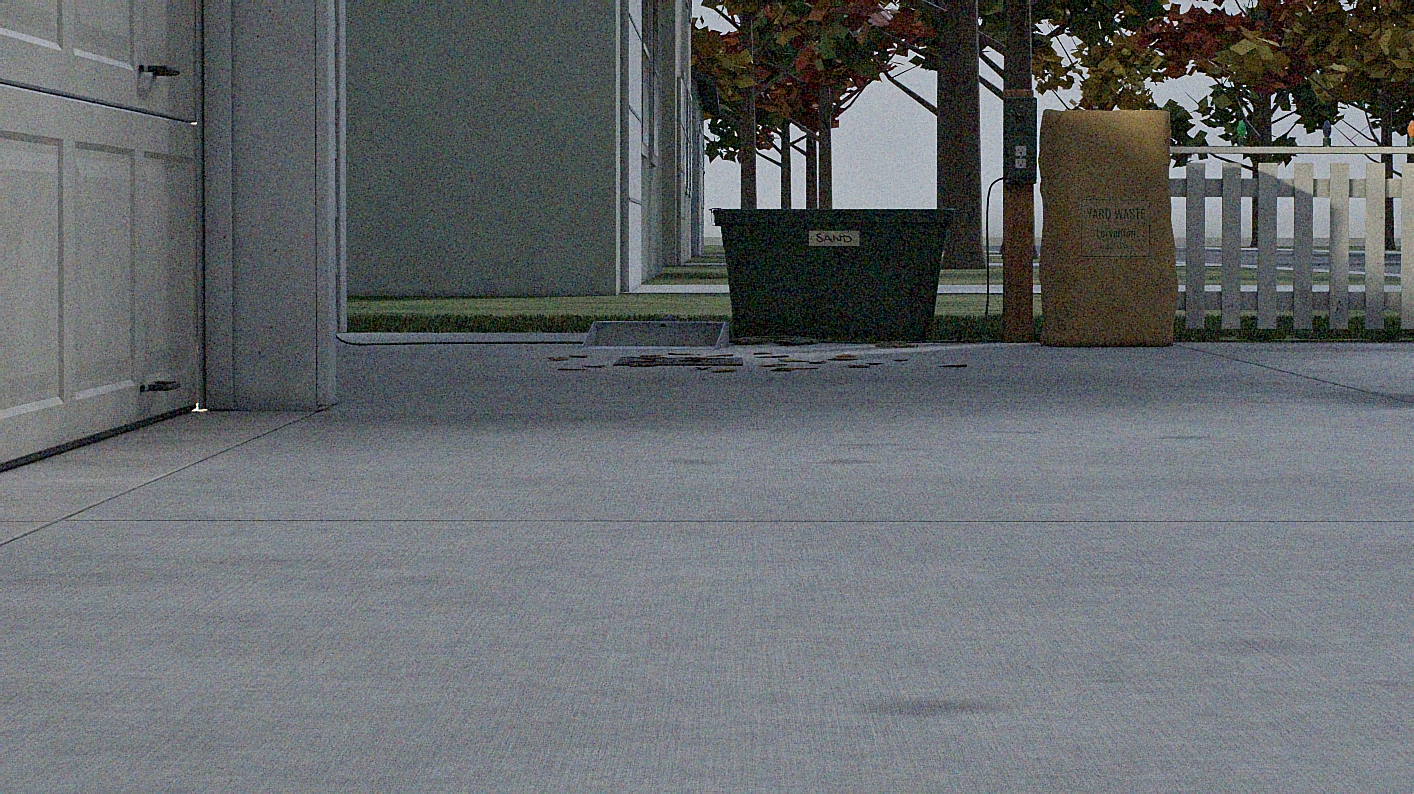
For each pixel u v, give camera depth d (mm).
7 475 4626
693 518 3928
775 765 2091
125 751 2144
